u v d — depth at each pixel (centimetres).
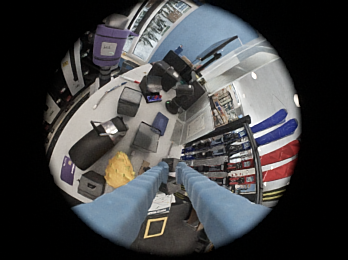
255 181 22.8
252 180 25.3
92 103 16.4
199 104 39.7
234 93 362.1
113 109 22.2
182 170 13.6
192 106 47.1
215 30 33.5
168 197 21.8
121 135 17.8
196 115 37.1
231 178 37.7
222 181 44.8
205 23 28.5
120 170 12.7
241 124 52.9
